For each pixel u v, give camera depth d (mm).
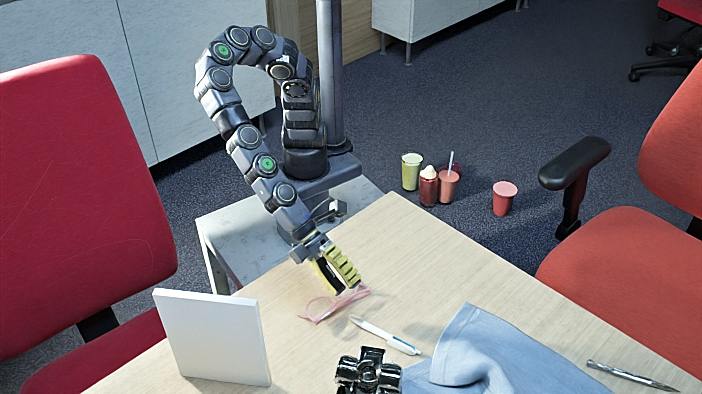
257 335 835
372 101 2991
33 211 1181
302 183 1314
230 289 2038
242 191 2448
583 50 3430
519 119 2854
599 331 996
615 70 3240
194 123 2370
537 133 2761
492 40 3531
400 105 2960
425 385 919
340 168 1355
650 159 1491
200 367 913
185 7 2095
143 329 1335
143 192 1294
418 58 3352
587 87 3093
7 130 1124
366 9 3208
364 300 1056
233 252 1410
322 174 1338
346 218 1500
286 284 1086
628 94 3038
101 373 1242
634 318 1304
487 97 3015
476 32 3619
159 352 972
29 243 1183
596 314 1335
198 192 2445
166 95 2214
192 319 833
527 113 2896
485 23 3722
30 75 1139
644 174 1530
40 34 1780
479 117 2870
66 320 1286
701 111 1370
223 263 1420
